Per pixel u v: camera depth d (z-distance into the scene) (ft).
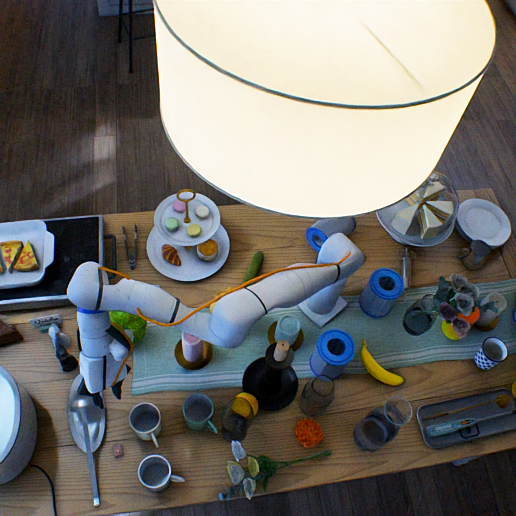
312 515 6.753
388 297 5.181
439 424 4.934
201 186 9.350
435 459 4.847
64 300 5.178
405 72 1.986
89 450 4.497
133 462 4.613
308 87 1.887
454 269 5.965
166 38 2.081
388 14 2.181
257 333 5.355
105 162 9.448
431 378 5.265
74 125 9.848
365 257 5.940
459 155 10.335
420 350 5.409
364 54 2.018
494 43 2.155
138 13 11.741
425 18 2.196
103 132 9.813
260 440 4.815
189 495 4.513
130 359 5.100
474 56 2.090
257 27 2.046
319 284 4.287
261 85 1.870
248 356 5.222
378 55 2.024
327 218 2.438
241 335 3.738
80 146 9.593
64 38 11.144
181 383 5.020
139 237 5.815
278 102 1.895
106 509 4.387
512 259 6.113
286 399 5.012
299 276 4.148
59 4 11.778
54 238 5.471
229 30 2.021
